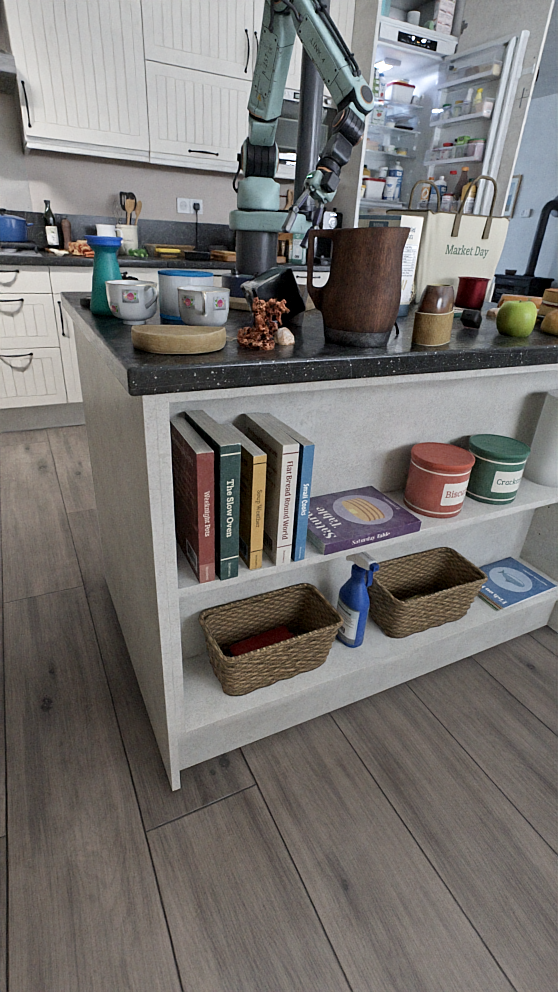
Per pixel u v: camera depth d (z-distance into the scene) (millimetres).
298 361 731
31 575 1705
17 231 2659
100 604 1596
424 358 832
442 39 2904
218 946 848
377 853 988
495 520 1499
